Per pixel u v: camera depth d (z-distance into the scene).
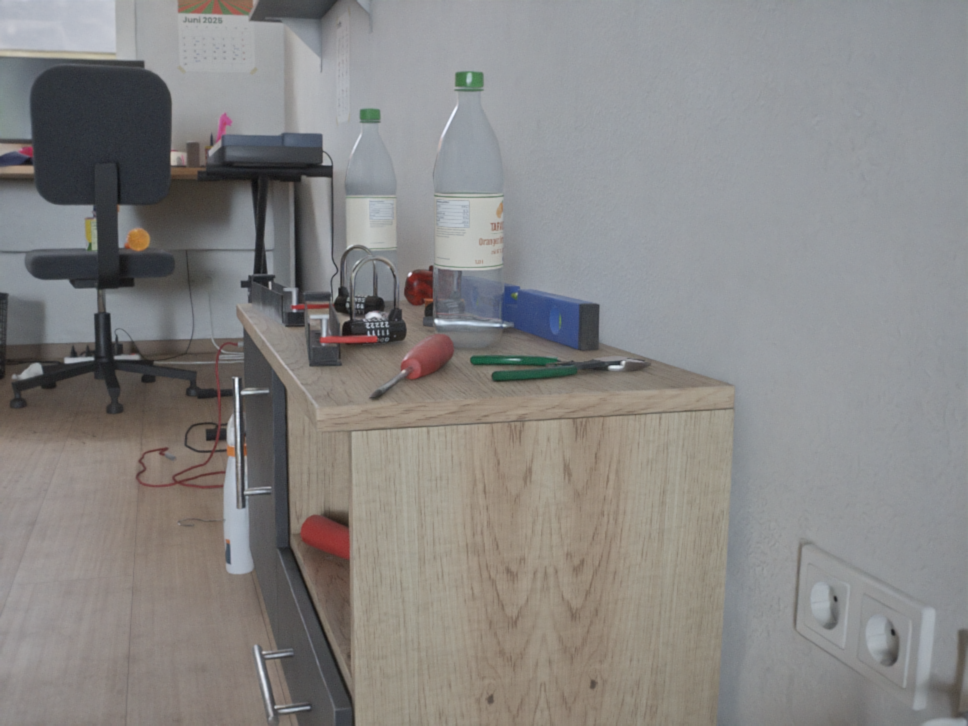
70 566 1.712
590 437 0.875
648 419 0.889
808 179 0.830
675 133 1.041
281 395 1.221
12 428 2.754
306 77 3.527
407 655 0.853
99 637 1.432
